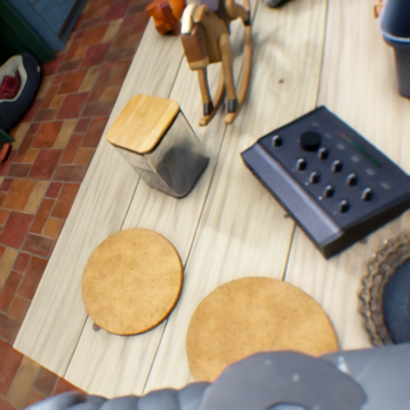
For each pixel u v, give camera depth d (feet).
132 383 1.715
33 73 8.645
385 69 1.603
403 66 1.333
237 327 1.509
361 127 1.574
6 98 8.546
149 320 1.779
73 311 2.137
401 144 1.423
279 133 1.696
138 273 1.945
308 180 1.493
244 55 2.157
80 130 7.013
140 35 7.285
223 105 2.156
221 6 1.829
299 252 1.522
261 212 1.716
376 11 1.402
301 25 2.049
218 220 1.840
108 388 1.776
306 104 1.812
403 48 1.222
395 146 1.438
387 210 1.271
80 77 7.920
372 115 1.561
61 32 9.055
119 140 1.829
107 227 2.281
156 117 1.743
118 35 7.792
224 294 1.611
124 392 1.717
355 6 1.858
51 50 9.271
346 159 1.464
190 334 1.621
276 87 1.975
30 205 6.875
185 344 1.650
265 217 1.692
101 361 1.873
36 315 2.298
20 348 2.249
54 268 2.395
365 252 1.351
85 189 2.567
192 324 1.638
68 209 6.182
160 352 1.705
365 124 1.567
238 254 1.694
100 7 8.939
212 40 1.754
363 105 1.609
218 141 2.062
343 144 1.510
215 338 1.544
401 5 1.311
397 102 1.504
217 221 1.841
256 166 1.697
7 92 9.125
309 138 1.553
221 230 1.805
